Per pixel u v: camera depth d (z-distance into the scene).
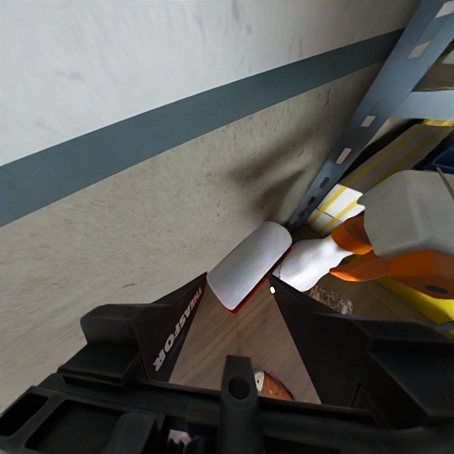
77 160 0.050
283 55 0.066
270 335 0.216
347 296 0.226
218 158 0.089
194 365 0.211
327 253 0.118
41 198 0.052
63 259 0.075
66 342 0.143
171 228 0.112
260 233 0.114
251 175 0.125
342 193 0.245
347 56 0.090
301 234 0.373
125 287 0.135
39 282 0.076
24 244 0.059
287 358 0.194
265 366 0.194
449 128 0.280
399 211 0.056
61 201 0.056
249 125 0.085
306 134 0.129
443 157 0.329
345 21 0.071
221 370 0.201
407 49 0.093
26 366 0.130
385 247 0.053
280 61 0.067
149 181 0.073
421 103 0.102
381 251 0.055
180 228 0.119
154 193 0.080
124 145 0.056
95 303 0.124
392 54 0.099
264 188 0.159
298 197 0.276
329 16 0.065
